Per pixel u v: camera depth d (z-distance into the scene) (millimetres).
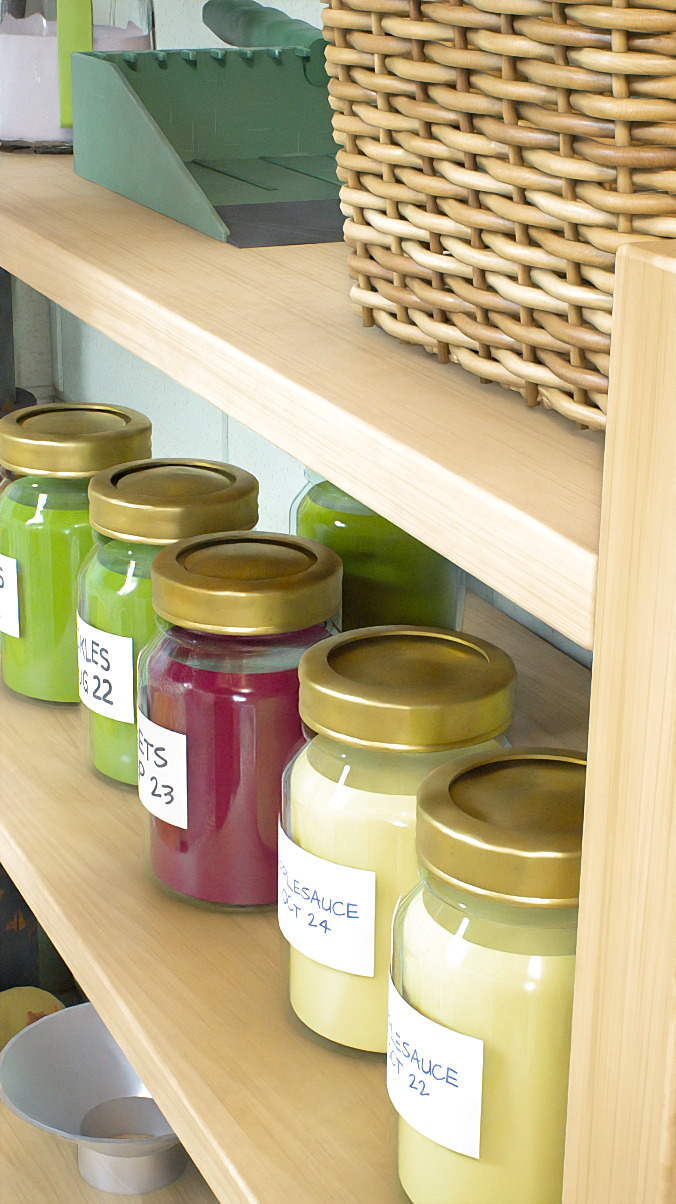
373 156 541
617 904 411
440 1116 606
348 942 697
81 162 847
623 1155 421
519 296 485
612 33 428
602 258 452
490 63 477
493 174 484
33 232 730
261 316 604
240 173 842
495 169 481
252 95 878
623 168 439
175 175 748
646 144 622
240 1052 721
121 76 793
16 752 956
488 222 494
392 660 711
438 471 460
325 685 685
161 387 1633
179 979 766
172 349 609
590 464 463
